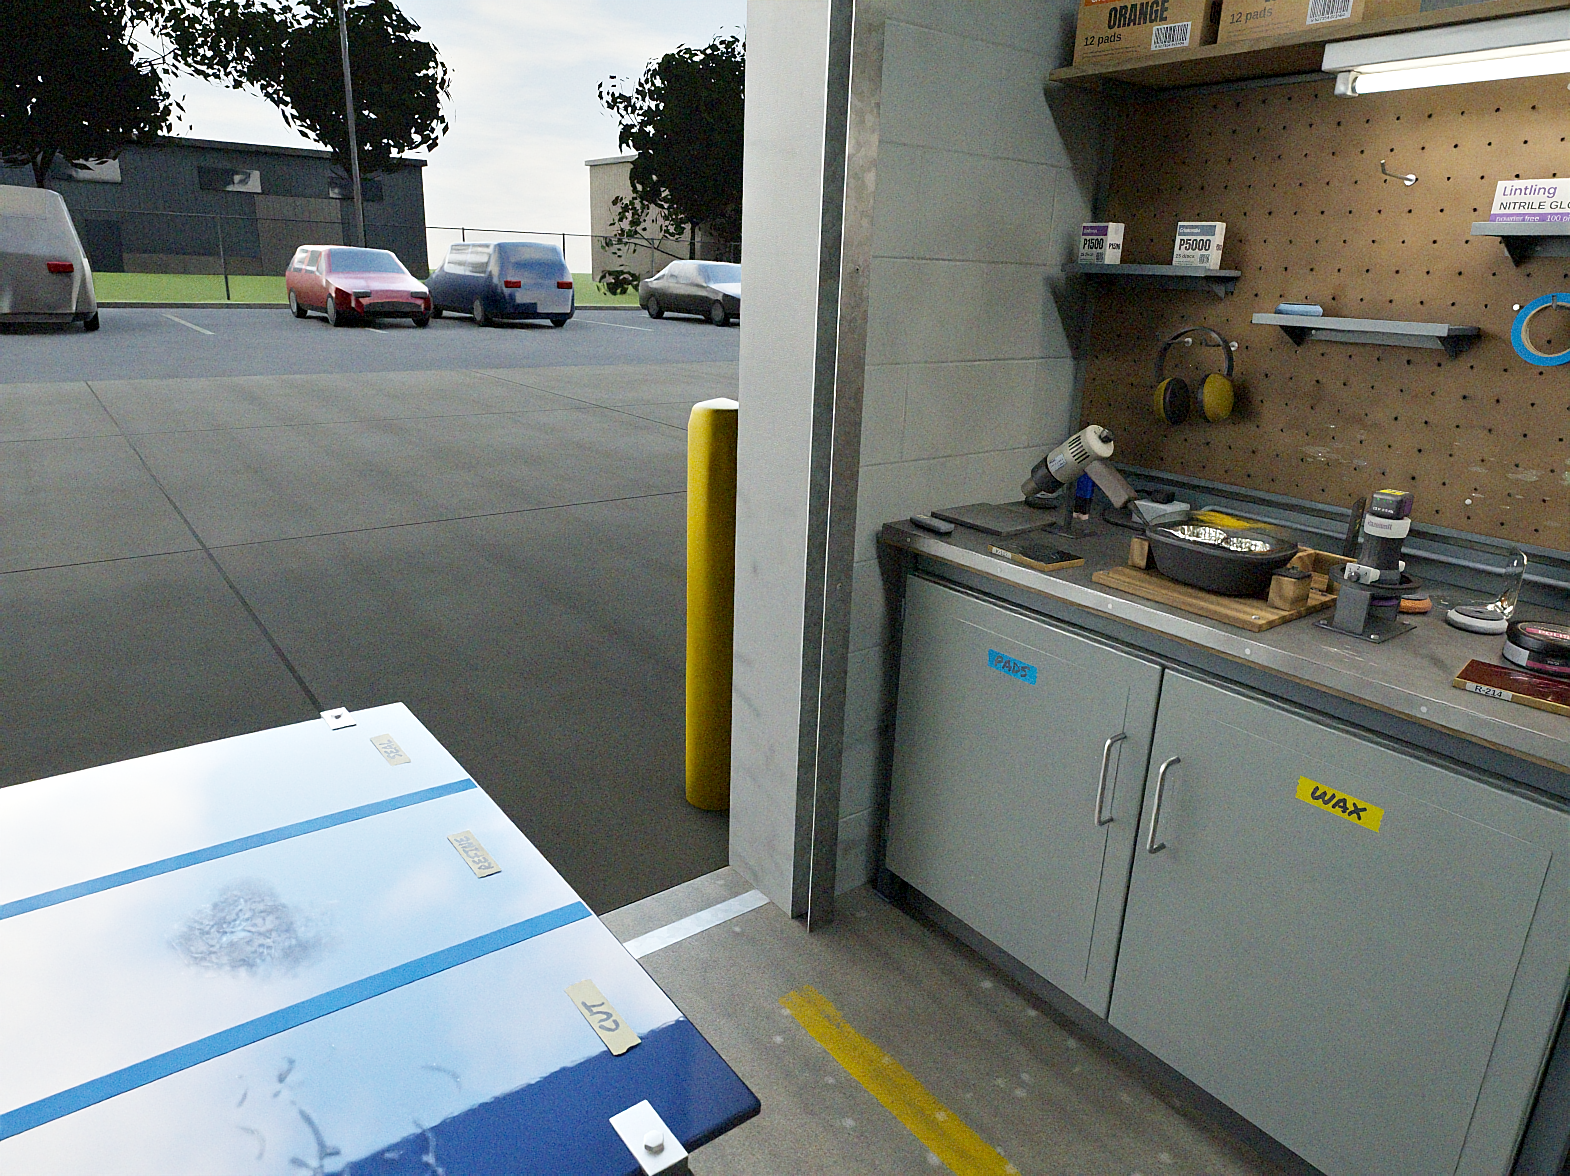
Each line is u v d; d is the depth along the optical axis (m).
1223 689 1.543
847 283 1.798
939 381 2.102
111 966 0.775
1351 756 1.401
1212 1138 1.716
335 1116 0.650
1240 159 1.963
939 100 1.906
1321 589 1.692
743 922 2.232
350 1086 0.674
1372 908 1.409
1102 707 1.725
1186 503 2.176
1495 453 1.700
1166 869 1.672
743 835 2.368
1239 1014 1.605
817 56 1.753
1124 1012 1.792
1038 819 1.882
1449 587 1.774
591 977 0.787
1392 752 1.357
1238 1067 1.621
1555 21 1.391
